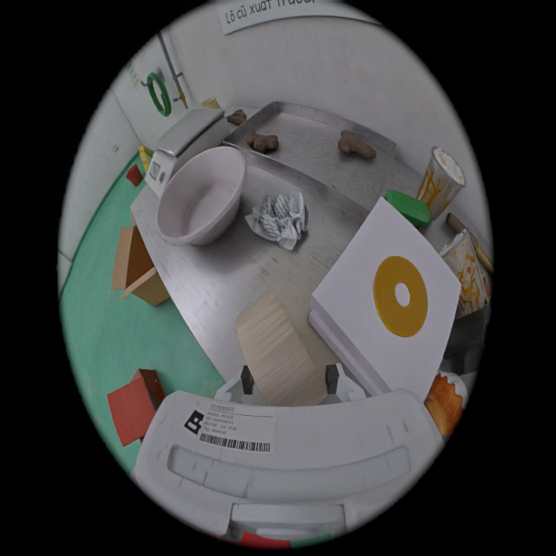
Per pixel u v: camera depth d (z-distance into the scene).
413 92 0.215
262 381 0.122
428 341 0.136
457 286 0.146
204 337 0.265
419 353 0.135
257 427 0.083
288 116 0.491
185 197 0.374
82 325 1.435
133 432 0.607
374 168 0.344
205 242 0.316
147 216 0.430
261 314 0.151
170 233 0.302
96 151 2.048
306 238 0.303
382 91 0.275
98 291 1.585
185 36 0.414
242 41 0.375
